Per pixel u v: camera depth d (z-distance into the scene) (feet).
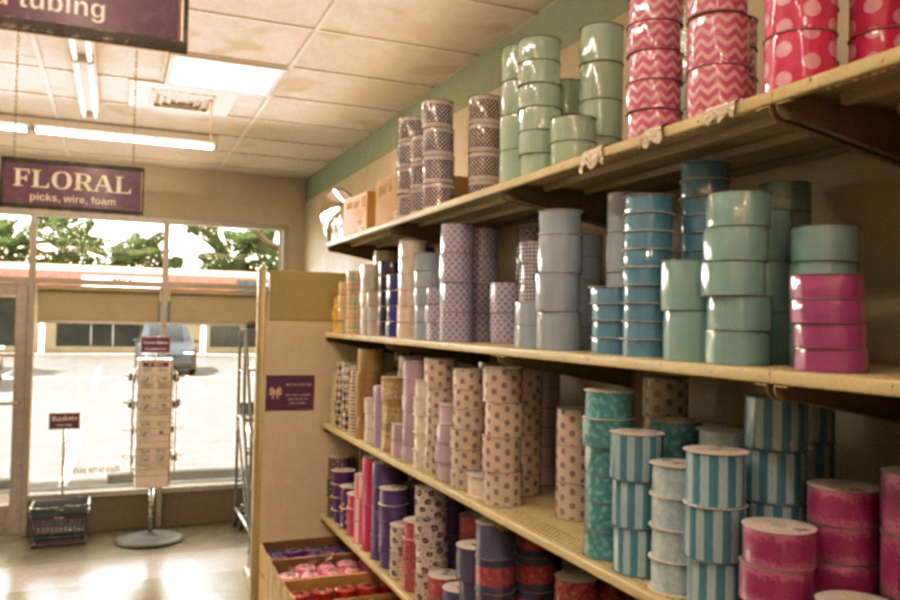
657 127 5.514
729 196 5.026
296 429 14.112
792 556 4.609
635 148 5.832
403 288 10.748
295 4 11.282
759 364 4.977
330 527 13.469
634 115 5.929
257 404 13.871
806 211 5.858
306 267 24.937
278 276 14.162
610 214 6.938
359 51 13.206
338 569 12.154
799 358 4.446
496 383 8.001
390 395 11.144
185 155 22.025
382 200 12.043
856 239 4.905
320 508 14.251
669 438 6.181
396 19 11.761
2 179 11.466
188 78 14.768
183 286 23.955
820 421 5.588
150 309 23.700
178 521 23.829
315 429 14.240
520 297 8.444
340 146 20.494
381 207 12.077
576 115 6.890
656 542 5.566
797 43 4.575
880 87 4.399
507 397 7.989
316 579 11.457
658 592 5.518
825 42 4.564
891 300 5.562
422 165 10.323
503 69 8.002
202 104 16.335
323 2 11.190
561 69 10.748
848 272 4.874
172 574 19.305
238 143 20.298
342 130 18.754
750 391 6.770
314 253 23.975
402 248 10.774
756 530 4.712
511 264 10.950
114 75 14.798
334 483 13.541
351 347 14.515
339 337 13.282
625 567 5.881
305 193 25.368
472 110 9.716
